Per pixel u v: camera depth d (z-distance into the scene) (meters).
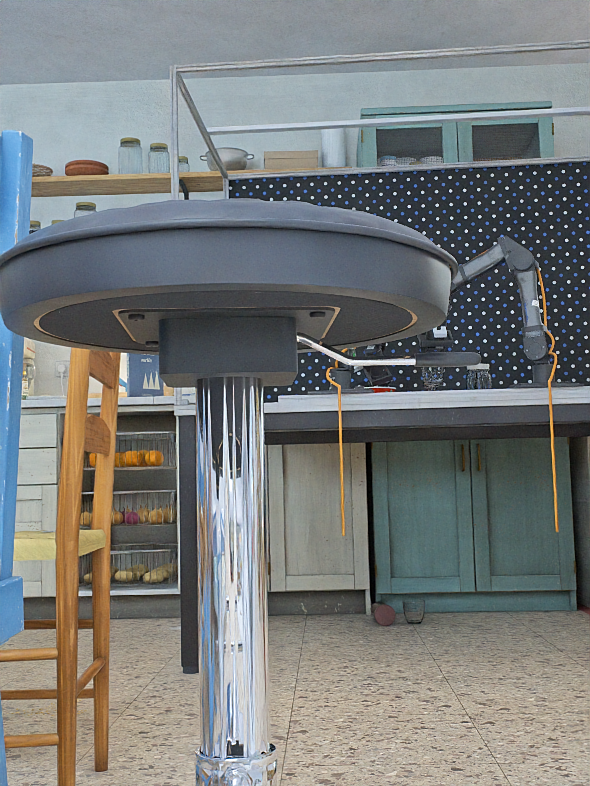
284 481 4.023
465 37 4.443
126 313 0.764
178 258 0.664
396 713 2.270
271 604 4.039
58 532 1.565
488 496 4.010
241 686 0.792
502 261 2.953
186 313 0.770
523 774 1.782
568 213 3.910
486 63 4.723
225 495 0.805
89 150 4.793
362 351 3.925
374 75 4.781
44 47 4.445
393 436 3.824
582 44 2.882
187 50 4.504
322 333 0.888
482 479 4.008
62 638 1.549
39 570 4.022
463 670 2.769
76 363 1.592
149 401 4.040
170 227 0.660
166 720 2.257
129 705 2.424
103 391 1.934
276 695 2.495
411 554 3.998
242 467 0.810
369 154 4.154
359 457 4.013
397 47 4.525
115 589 4.072
